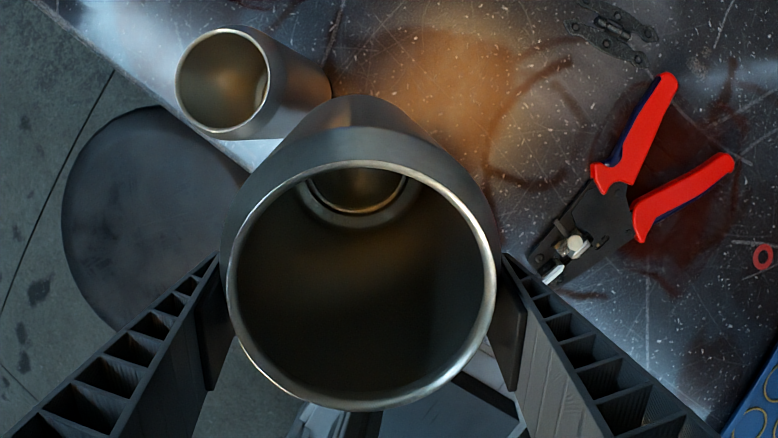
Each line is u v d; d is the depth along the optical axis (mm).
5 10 1373
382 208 286
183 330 109
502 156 458
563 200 458
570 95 448
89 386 84
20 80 1394
